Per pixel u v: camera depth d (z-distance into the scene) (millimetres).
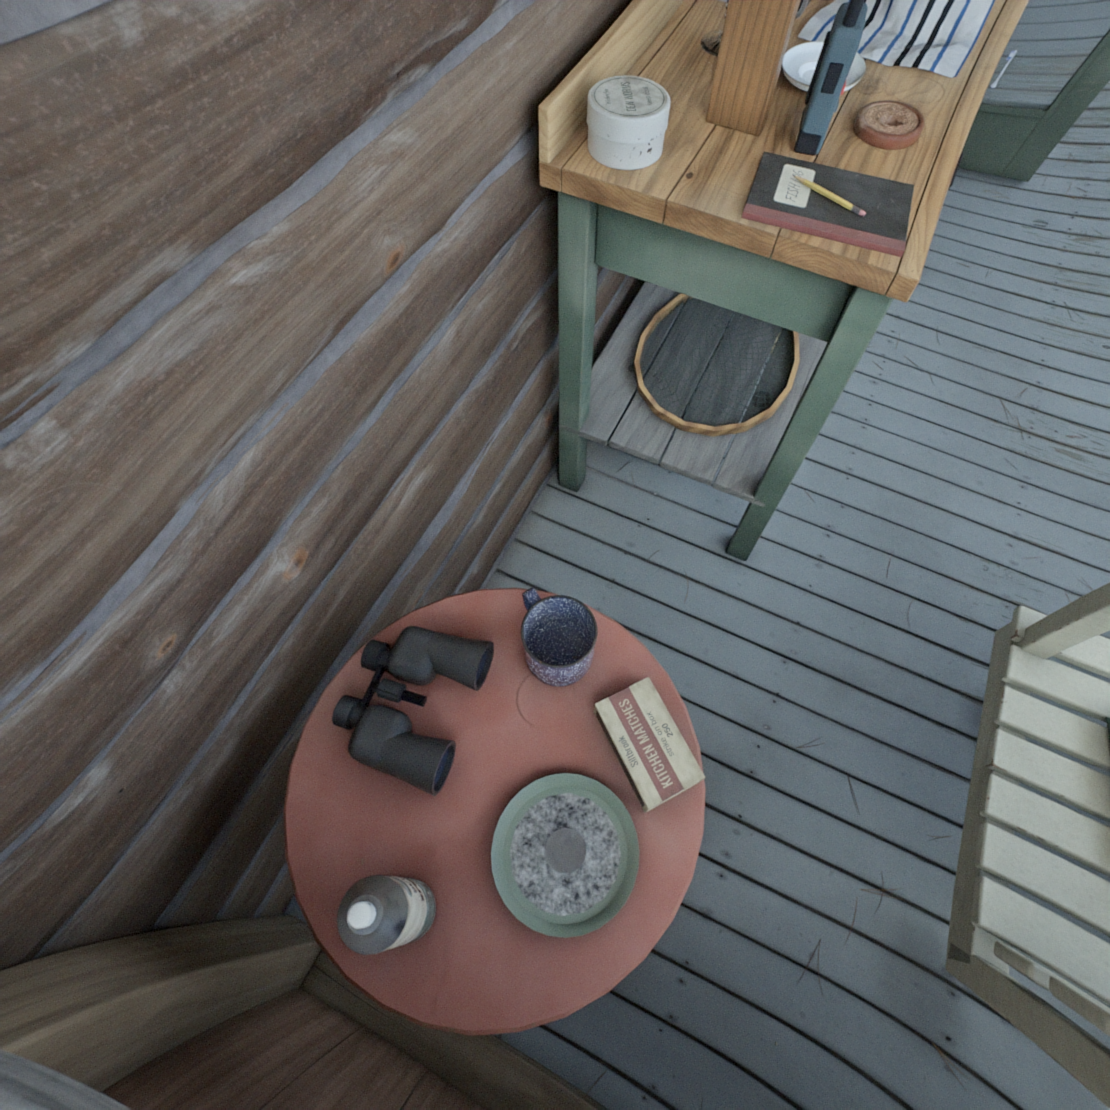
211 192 455
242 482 604
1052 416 1710
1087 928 1153
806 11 1055
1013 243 2047
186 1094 677
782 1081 1035
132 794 627
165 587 562
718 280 947
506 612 801
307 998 1009
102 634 524
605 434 1340
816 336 951
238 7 440
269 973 893
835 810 1226
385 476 838
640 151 824
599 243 986
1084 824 824
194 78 423
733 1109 1019
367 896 509
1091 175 2196
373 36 535
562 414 1324
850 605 1431
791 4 765
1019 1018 688
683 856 676
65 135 378
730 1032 1059
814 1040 1063
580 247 970
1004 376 1778
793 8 768
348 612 890
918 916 1145
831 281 871
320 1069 821
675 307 1506
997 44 993
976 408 1714
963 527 1536
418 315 761
